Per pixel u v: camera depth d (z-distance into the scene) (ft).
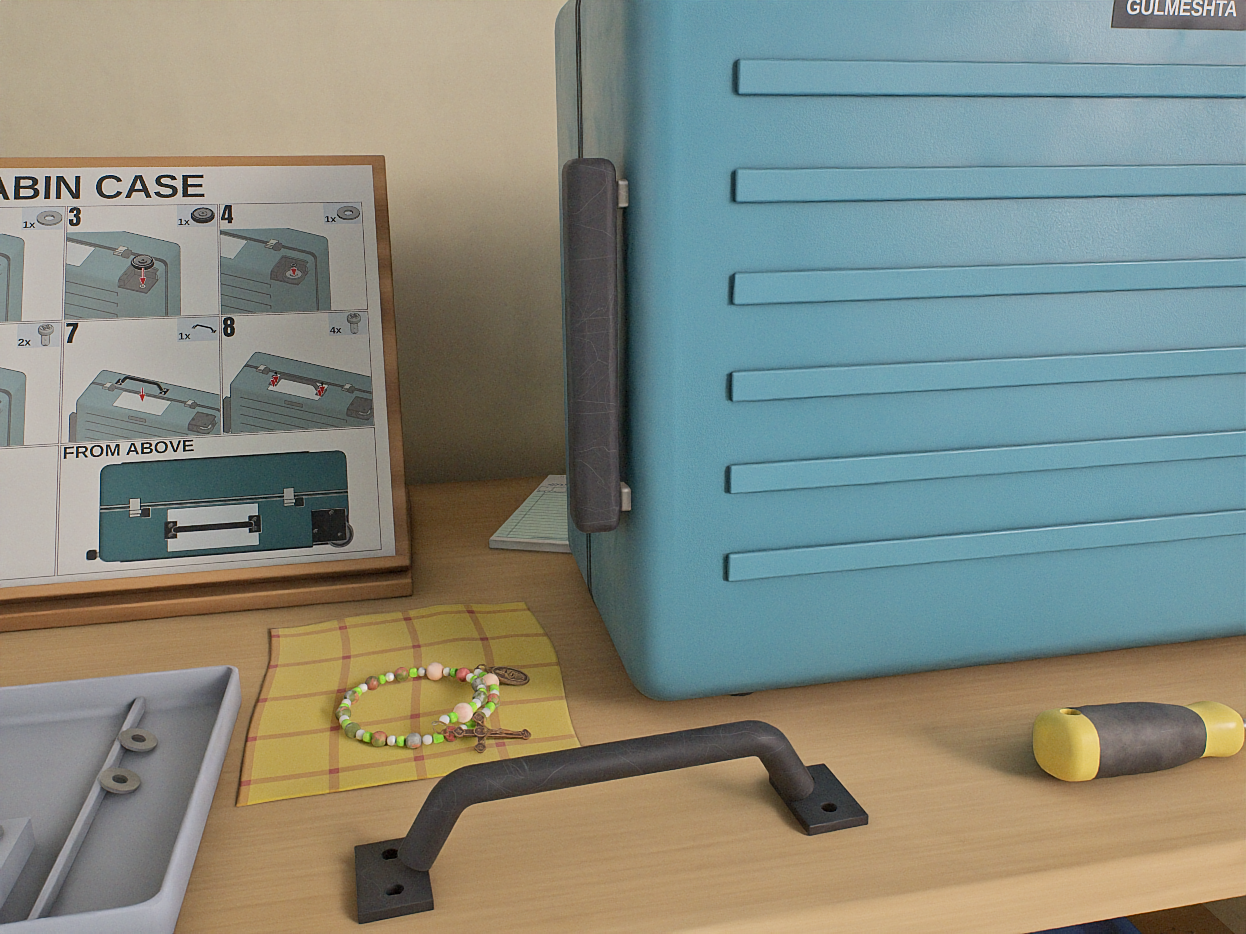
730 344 1.512
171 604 2.117
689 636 1.629
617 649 1.777
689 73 1.395
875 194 1.486
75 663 1.934
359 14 2.715
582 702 1.775
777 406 1.554
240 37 2.671
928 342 1.578
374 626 2.074
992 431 1.643
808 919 1.269
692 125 1.415
